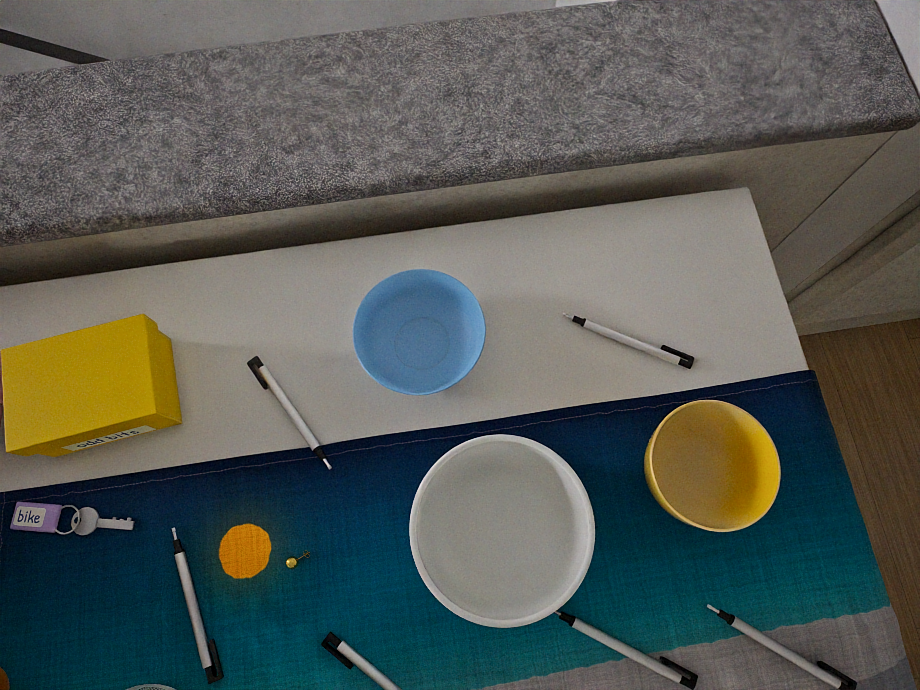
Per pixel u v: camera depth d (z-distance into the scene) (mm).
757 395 533
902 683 462
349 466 515
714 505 490
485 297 563
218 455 518
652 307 560
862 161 643
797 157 615
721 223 587
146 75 565
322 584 486
